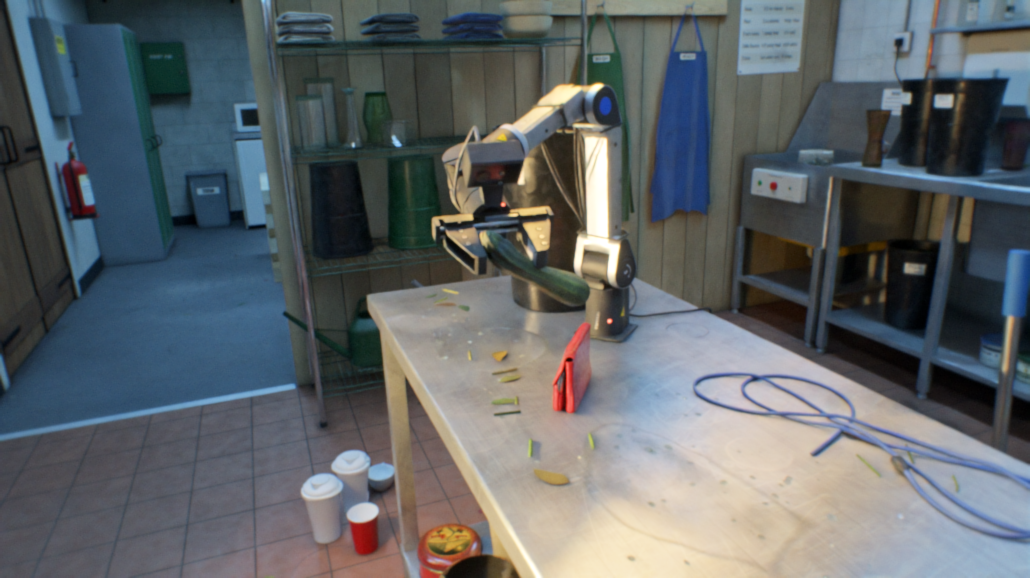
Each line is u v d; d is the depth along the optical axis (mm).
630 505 727
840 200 2997
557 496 748
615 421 906
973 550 642
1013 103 2706
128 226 5304
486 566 1445
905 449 804
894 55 3302
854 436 846
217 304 4288
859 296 3701
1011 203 2284
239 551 1984
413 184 2670
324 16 2387
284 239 2871
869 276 3621
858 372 3010
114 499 2260
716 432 869
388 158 2723
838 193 2991
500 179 799
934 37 3063
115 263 5345
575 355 912
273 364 3323
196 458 2495
